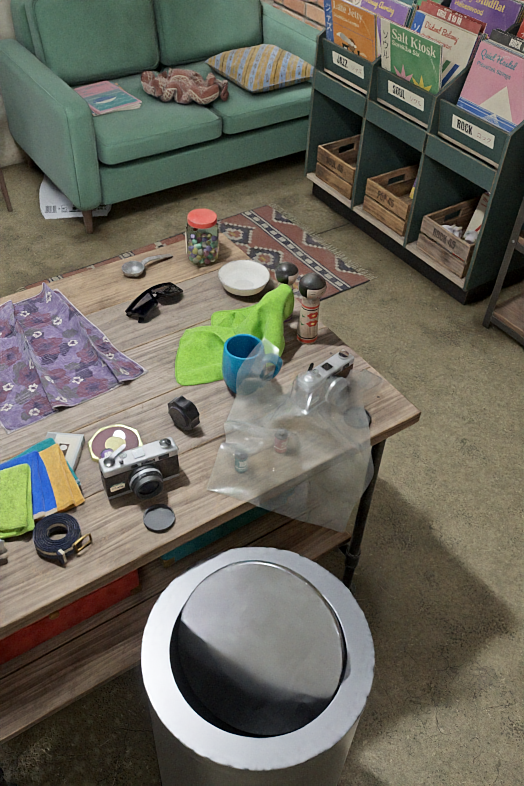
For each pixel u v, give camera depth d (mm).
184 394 1478
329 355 1583
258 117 3232
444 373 2628
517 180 2561
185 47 3433
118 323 1632
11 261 3019
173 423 1419
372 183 3087
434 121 2655
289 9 3802
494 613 1947
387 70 2778
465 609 1952
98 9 3125
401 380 2592
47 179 3472
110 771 1627
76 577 1168
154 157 3103
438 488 2246
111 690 1757
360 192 3190
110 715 1715
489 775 1653
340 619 1214
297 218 3355
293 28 3485
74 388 1476
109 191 3065
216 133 3159
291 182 3597
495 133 2460
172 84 3096
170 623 1196
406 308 2897
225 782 1098
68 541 1188
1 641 1535
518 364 2680
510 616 1942
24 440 1372
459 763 1669
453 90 2612
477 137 2542
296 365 1555
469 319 2863
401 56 2672
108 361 1503
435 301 2939
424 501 2207
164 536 1231
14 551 1198
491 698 1781
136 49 3313
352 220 3330
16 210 3307
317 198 3495
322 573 1276
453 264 2859
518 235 2525
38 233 3178
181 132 3054
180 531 1239
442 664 1838
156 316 1656
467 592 1989
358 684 1136
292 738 1073
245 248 3150
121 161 2978
